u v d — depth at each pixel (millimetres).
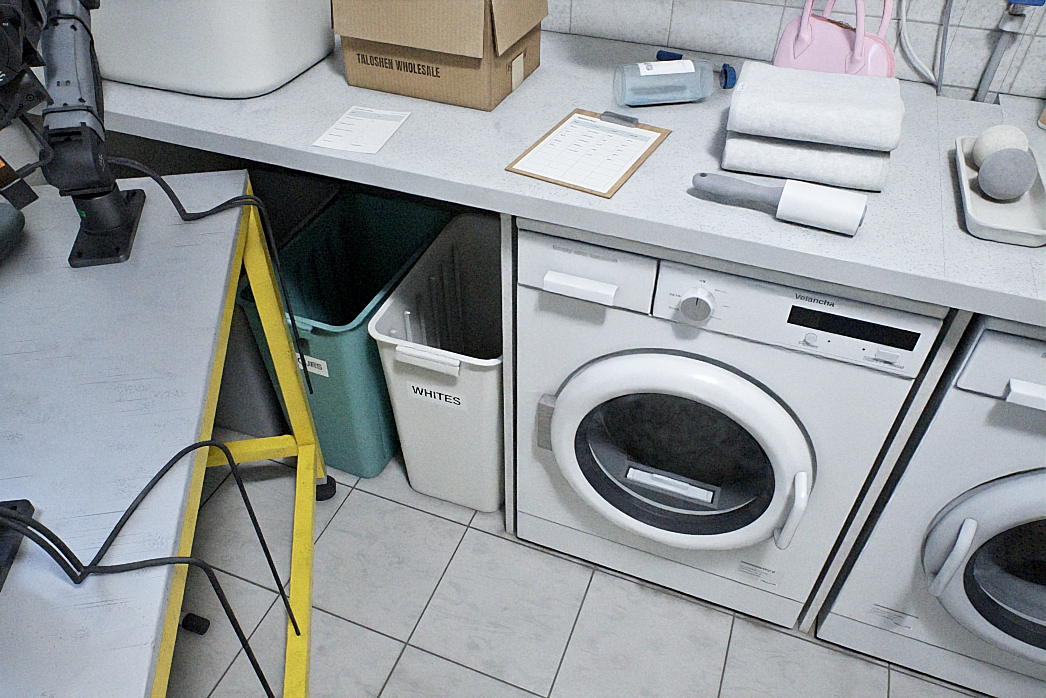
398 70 1273
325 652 1496
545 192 1061
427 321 1710
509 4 1190
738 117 1040
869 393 1089
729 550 1428
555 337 1248
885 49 1140
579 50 1462
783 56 1271
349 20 1234
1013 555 1431
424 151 1152
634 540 1519
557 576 1622
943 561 1179
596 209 1027
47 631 637
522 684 1449
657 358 1170
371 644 1508
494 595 1588
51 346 907
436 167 1115
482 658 1487
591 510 1509
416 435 1628
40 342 912
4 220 1052
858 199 950
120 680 606
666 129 1199
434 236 1700
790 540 1216
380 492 1788
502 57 1239
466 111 1257
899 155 1144
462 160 1131
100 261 1028
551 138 1174
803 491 1159
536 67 1387
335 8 1234
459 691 1438
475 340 1999
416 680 1454
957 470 1117
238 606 1569
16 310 958
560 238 1116
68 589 666
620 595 1589
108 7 1224
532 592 1594
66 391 850
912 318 984
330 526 1717
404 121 1229
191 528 764
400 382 1522
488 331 1971
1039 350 947
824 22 1204
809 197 964
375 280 1998
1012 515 1073
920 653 1414
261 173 1929
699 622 1544
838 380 1094
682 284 1082
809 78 1081
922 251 953
